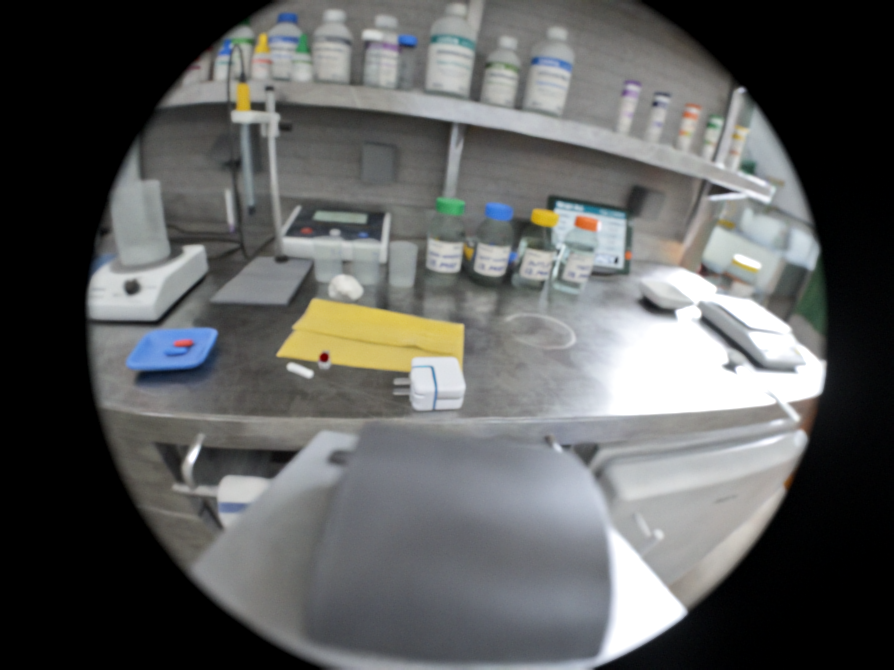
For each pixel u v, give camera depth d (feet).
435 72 1.628
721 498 1.394
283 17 1.408
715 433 1.485
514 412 1.000
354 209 2.267
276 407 0.878
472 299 1.653
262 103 1.865
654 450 1.394
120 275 1.083
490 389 1.076
